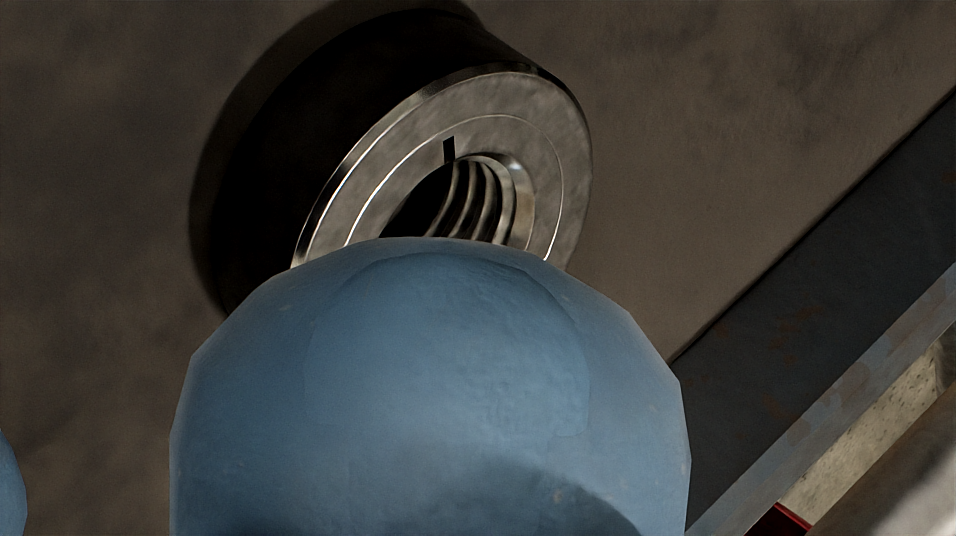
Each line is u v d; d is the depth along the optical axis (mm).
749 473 227
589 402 74
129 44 139
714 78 202
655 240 213
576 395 73
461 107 154
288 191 150
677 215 214
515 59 157
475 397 70
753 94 210
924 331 238
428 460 70
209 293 163
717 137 210
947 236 239
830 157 232
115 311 155
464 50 155
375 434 70
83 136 141
